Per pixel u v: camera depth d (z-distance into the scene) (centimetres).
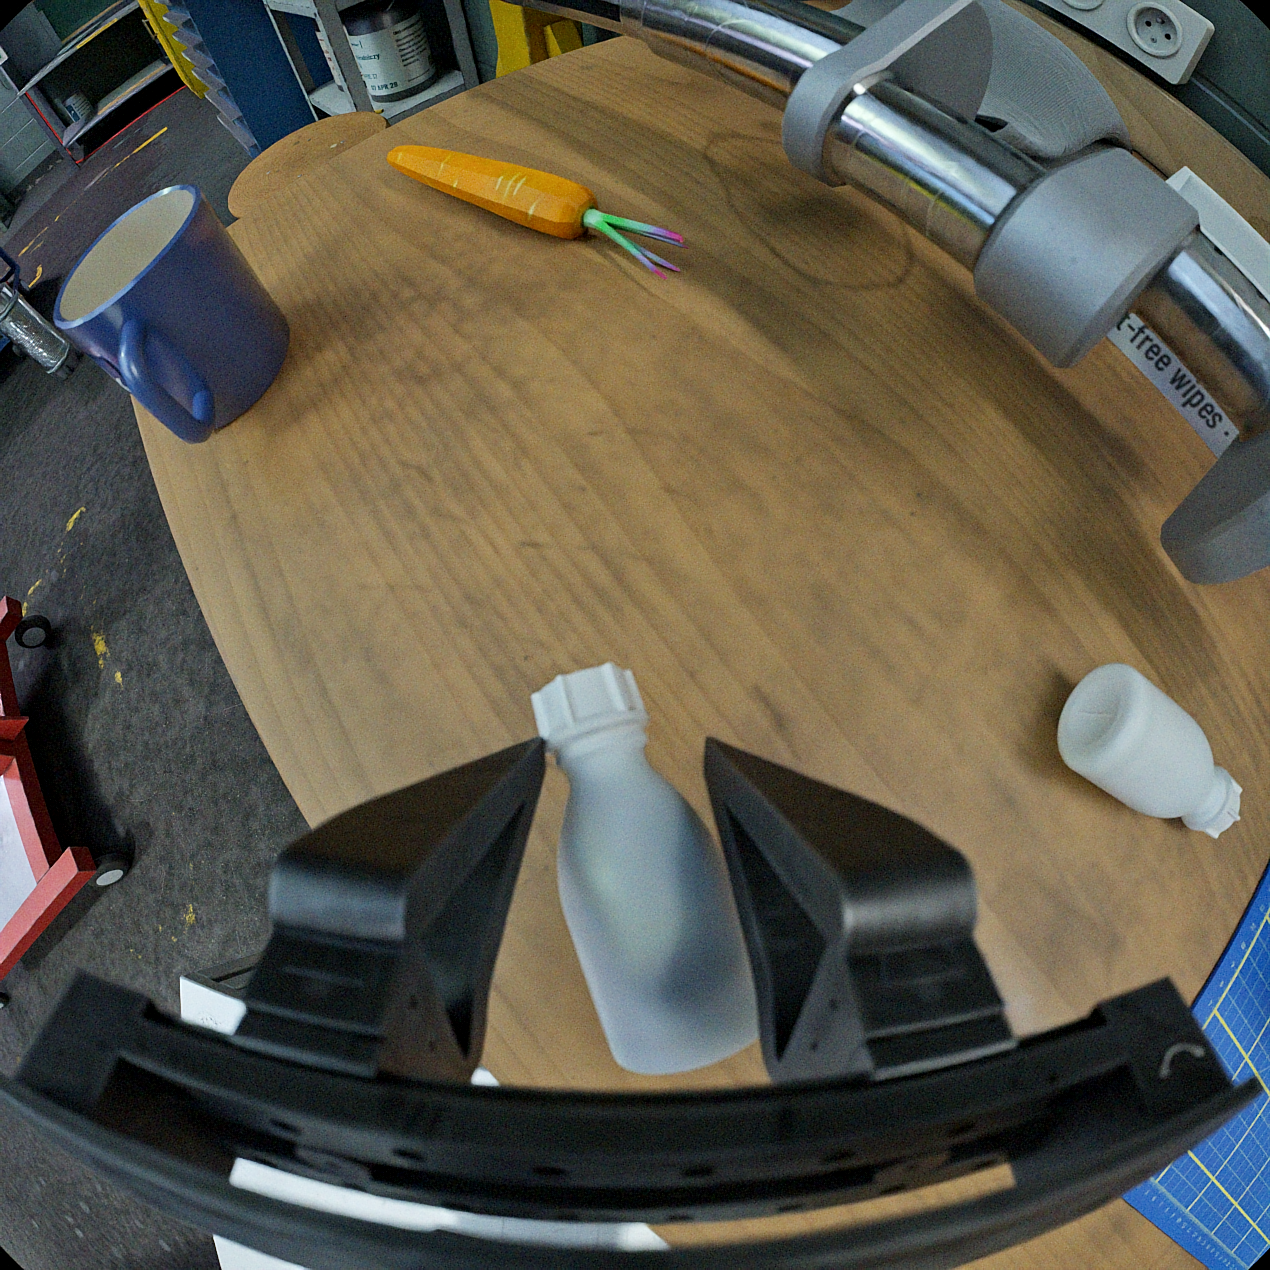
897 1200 14.6
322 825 7.8
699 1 15.3
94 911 101.1
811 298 23.7
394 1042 5.8
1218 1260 9.8
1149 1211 12.3
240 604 21.1
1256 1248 9.1
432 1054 7.0
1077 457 21.5
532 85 30.1
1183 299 12.2
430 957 9.5
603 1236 25.8
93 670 116.4
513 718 19.7
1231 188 23.8
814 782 10.5
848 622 20.0
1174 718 14.6
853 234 24.9
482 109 29.4
